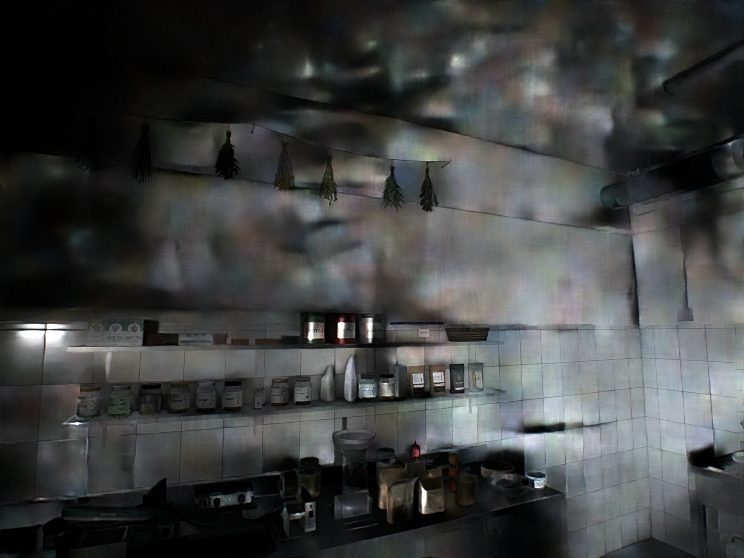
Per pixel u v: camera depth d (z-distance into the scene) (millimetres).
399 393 2357
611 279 3402
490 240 2914
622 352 3354
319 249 2386
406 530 1717
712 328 2956
